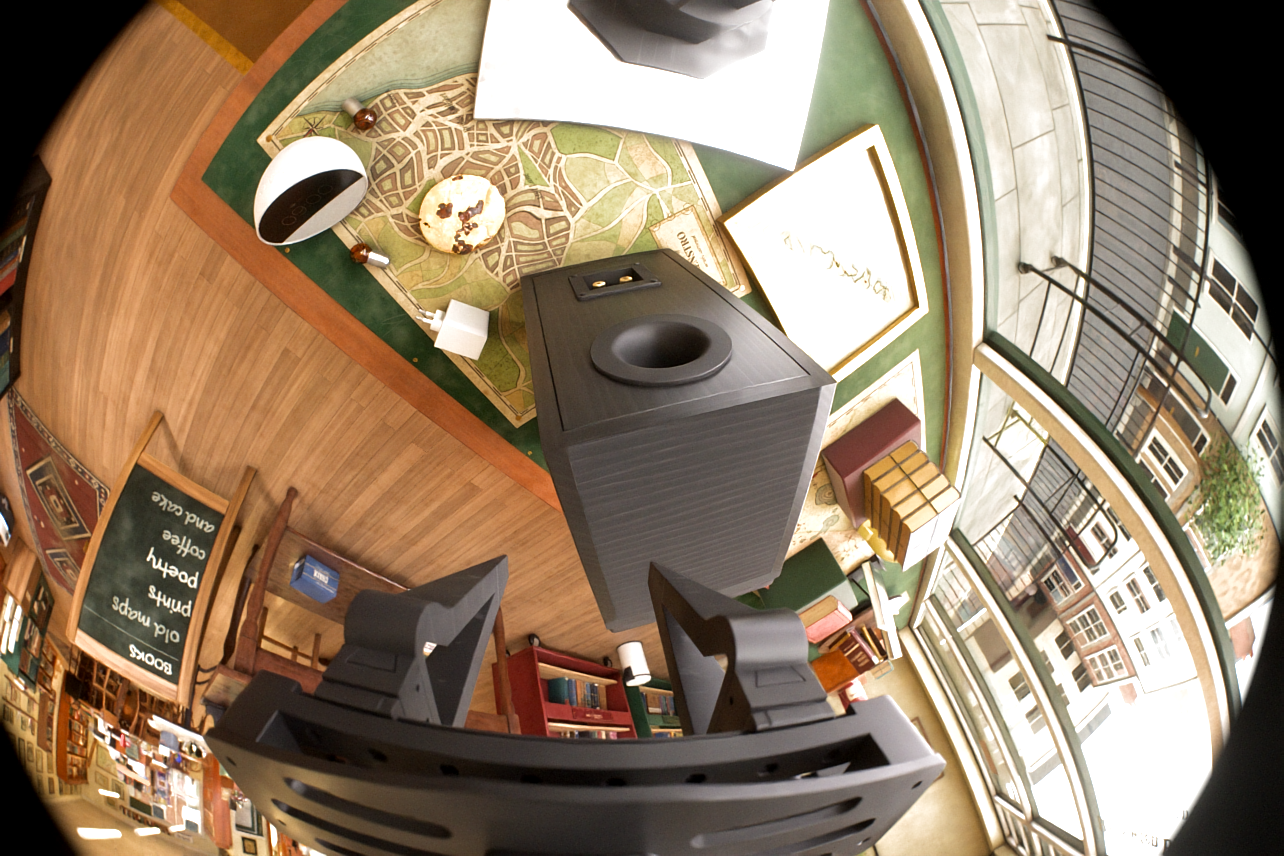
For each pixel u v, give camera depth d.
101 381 0.599
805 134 0.343
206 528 0.873
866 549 1.150
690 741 0.066
